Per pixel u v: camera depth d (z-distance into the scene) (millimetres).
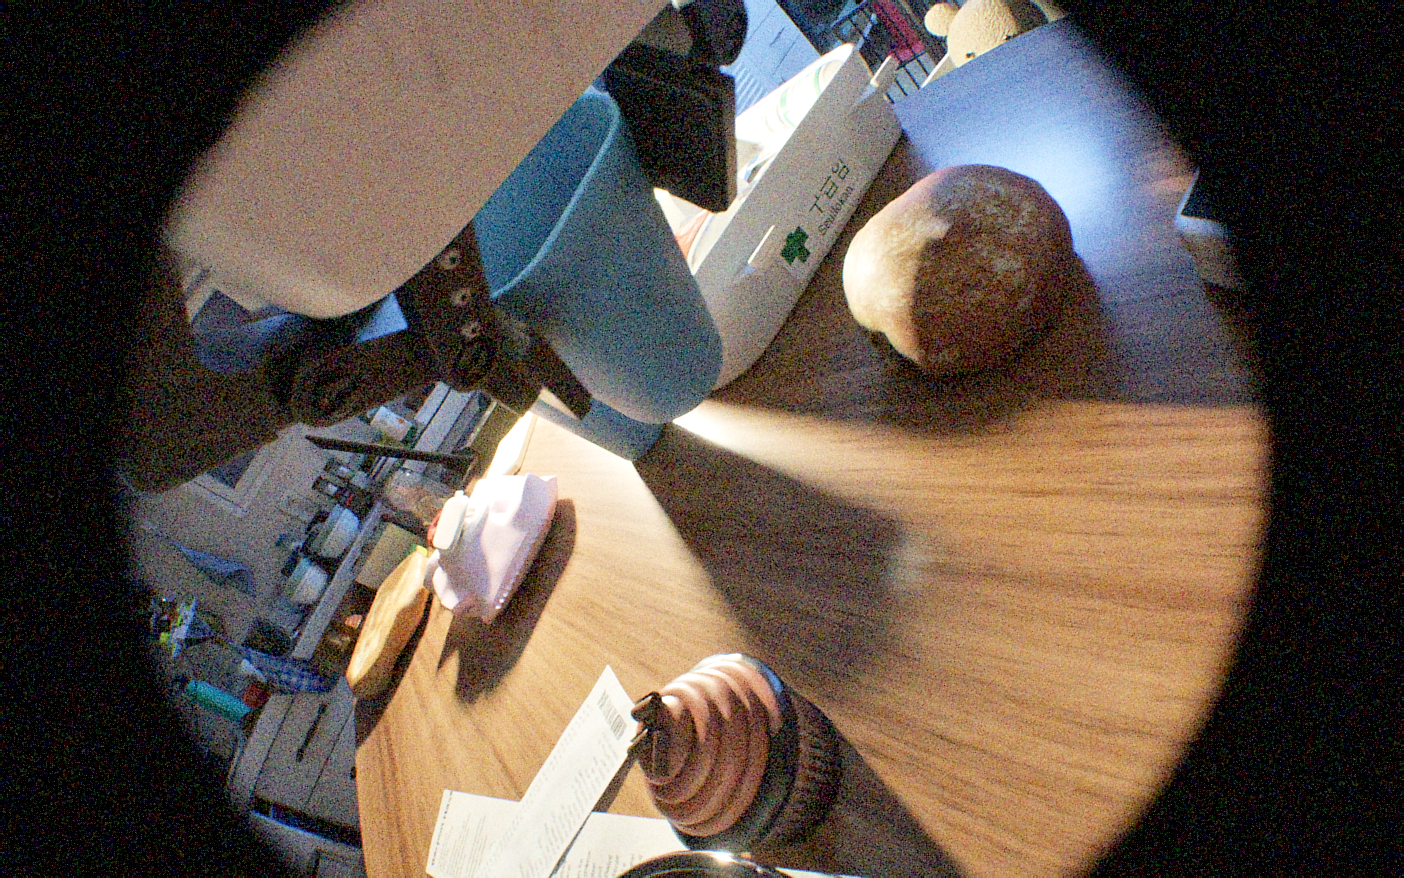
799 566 226
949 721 145
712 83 97
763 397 325
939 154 324
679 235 379
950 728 144
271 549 1518
